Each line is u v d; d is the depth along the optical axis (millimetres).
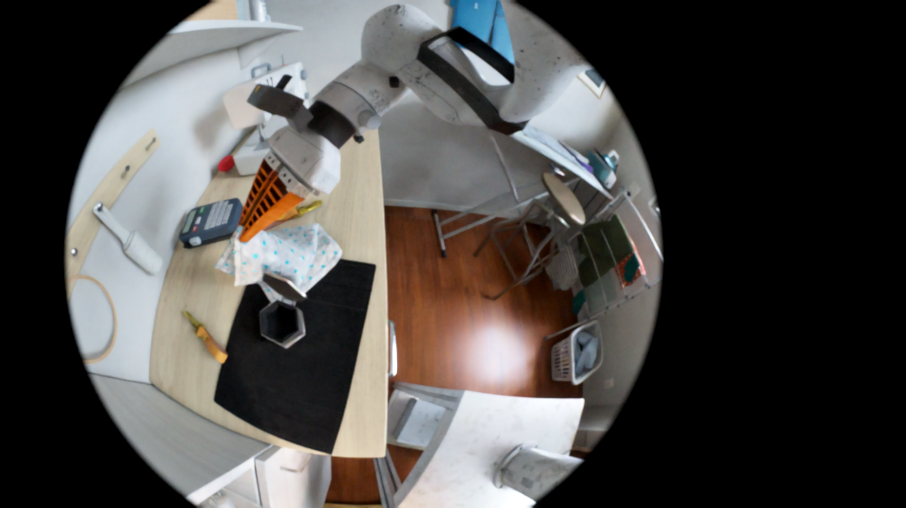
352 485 572
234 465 111
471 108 110
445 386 899
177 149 334
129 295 219
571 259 848
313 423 244
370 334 327
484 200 1380
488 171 1142
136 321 230
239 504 83
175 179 363
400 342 1032
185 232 368
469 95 98
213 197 491
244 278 307
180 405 210
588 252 745
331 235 421
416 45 88
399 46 93
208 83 331
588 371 577
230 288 357
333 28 444
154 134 217
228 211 395
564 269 906
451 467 184
